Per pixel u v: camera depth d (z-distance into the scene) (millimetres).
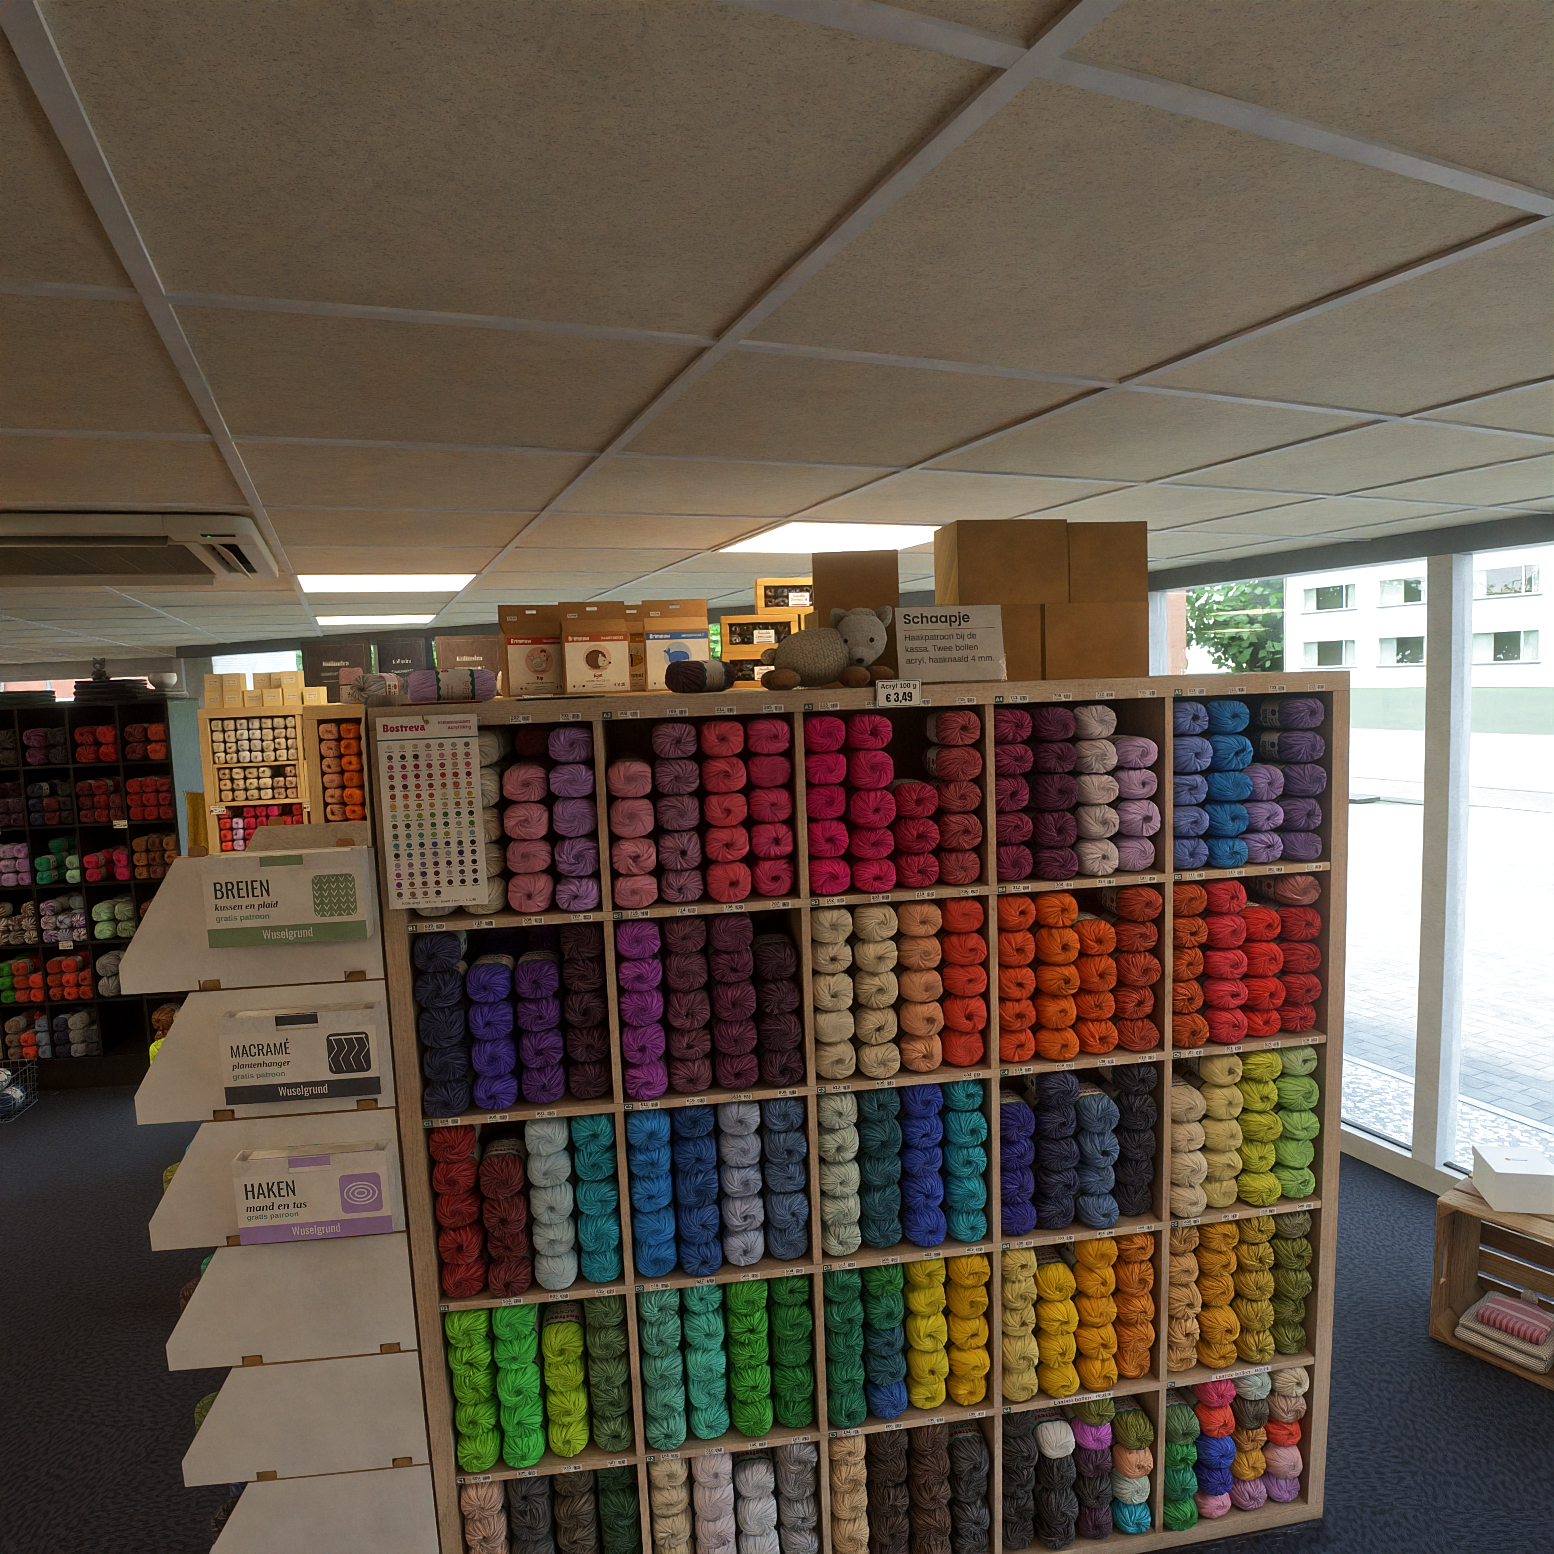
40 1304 3037
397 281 1025
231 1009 1709
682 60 675
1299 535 3342
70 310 1044
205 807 3982
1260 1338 2042
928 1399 1973
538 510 2386
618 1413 1876
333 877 1667
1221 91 728
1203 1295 2042
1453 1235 2697
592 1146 1813
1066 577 2072
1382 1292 2881
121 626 5195
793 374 1405
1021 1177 1943
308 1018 1686
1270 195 897
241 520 2233
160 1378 2692
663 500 2334
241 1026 1668
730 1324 1895
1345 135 785
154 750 4729
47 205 818
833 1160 1883
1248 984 1995
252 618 5093
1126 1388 2010
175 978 1690
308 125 729
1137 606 2095
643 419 1591
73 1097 4705
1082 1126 1970
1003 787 1879
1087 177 859
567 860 1772
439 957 1740
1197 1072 2030
